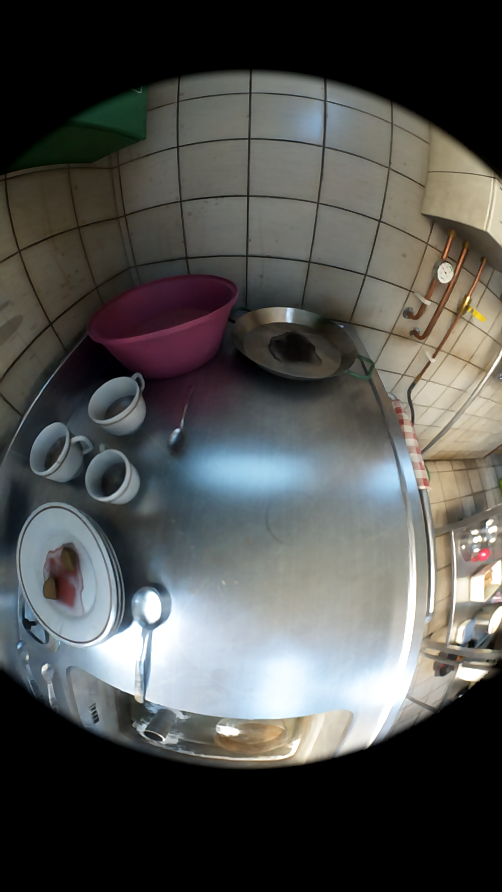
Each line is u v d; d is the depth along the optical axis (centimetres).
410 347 50.4
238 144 14.6
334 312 47.3
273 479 24.1
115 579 13.9
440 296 33.5
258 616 14.7
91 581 13.6
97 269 28.6
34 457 18.1
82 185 12.0
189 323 24.2
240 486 23.6
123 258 35.3
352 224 27.2
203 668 10.3
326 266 37.3
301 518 21.3
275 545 19.5
